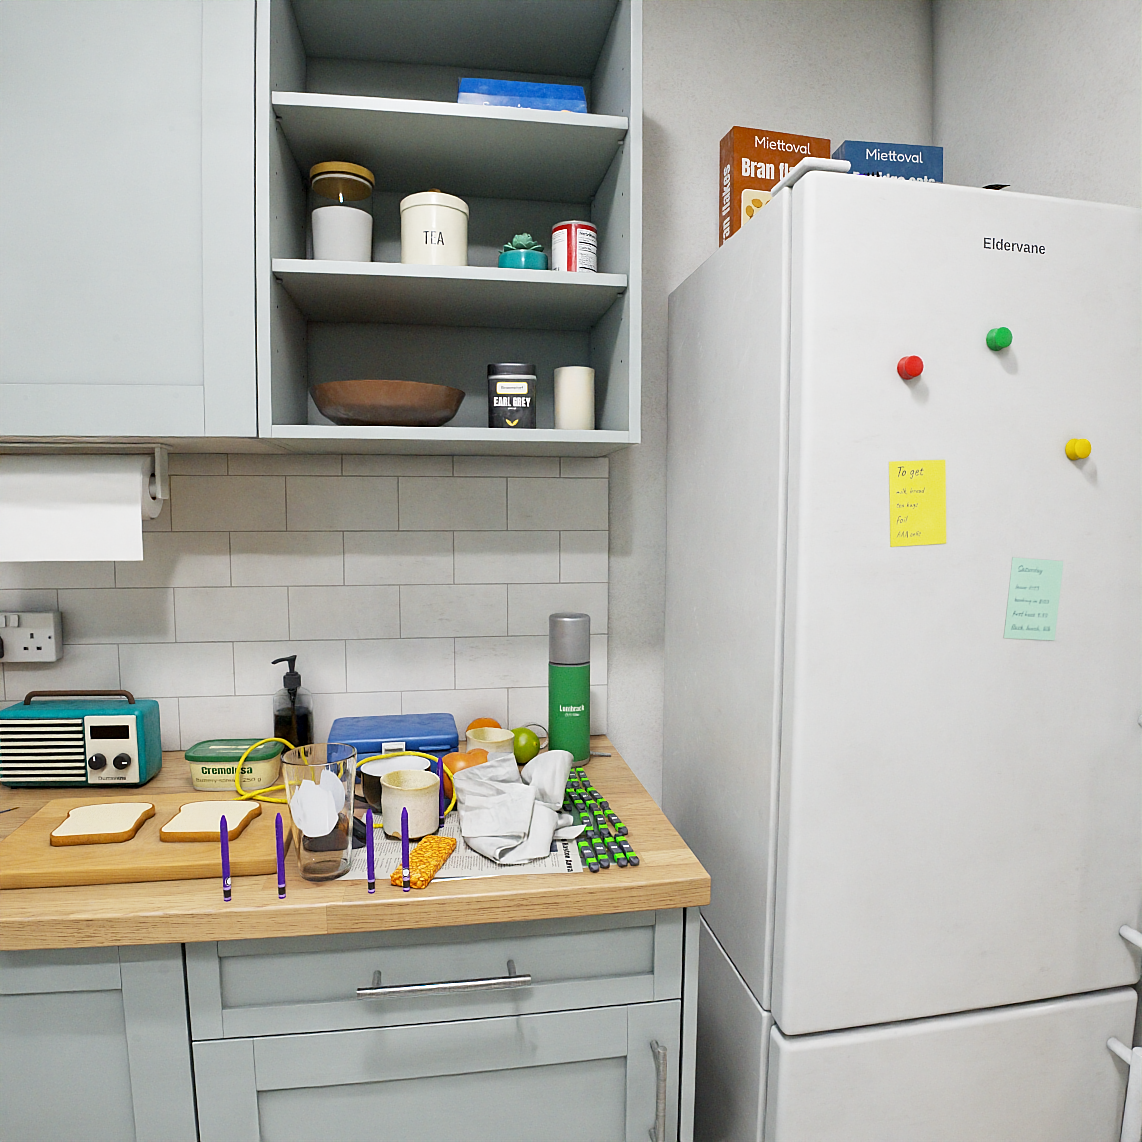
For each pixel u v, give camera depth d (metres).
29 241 1.027
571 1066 0.981
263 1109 0.921
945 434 0.938
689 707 1.346
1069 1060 1.047
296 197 1.272
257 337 1.079
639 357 1.168
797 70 1.508
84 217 1.036
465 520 1.464
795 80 1.509
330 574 1.432
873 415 0.921
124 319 1.055
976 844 0.991
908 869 0.977
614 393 1.269
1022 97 1.308
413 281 1.143
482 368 1.437
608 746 1.468
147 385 1.060
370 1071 0.931
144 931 0.836
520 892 0.902
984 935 1.005
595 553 1.509
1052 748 0.999
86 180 1.033
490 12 1.227
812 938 0.963
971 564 0.958
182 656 1.400
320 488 1.417
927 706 0.963
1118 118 1.115
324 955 0.918
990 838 0.994
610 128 1.149
